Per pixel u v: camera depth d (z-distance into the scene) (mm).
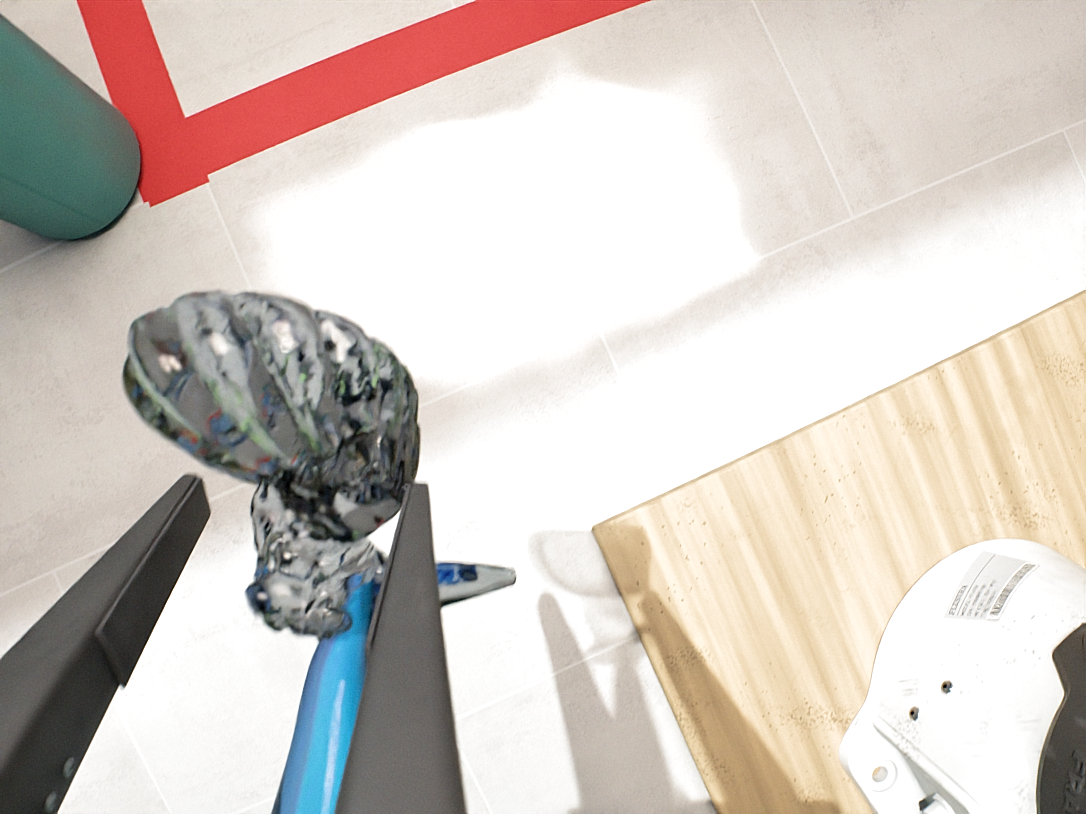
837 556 351
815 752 350
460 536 349
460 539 349
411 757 105
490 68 351
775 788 348
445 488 349
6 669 113
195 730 339
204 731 339
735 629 347
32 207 281
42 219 295
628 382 356
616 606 355
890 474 353
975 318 370
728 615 347
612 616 355
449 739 109
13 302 333
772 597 348
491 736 350
